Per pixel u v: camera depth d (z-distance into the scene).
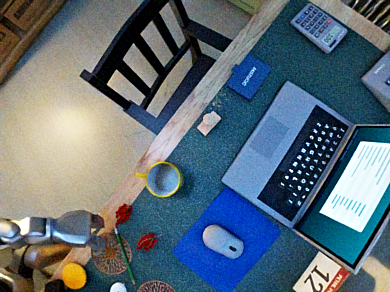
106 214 0.682
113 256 0.664
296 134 0.644
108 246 0.670
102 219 0.619
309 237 0.544
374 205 0.442
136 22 0.657
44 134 1.541
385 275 0.498
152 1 0.652
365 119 0.645
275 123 0.653
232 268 0.629
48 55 1.614
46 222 0.530
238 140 0.673
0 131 1.580
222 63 0.704
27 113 1.574
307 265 0.614
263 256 0.628
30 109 1.575
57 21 1.644
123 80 1.531
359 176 0.518
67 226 0.530
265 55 0.695
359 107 0.651
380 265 0.531
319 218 0.552
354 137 0.603
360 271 0.578
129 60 1.545
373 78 0.632
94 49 1.581
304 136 0.642
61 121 1.539
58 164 1.505
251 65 0.681
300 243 0.623
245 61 0.684
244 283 0.624
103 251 0.668
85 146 1.502
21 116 1.576
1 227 0.488
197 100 0.697
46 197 1.487
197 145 0.681
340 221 0.494
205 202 0.661
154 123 0.799
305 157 0.633
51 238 0.511
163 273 0.647
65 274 0.651
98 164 1.480
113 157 1.476
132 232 0.668
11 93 1.608
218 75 0.701
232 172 0.648
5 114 1.592
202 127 0.666
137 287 0.648
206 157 0.675
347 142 0.617
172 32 1.542
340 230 0.480
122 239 0.669
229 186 0.646
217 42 0.814
